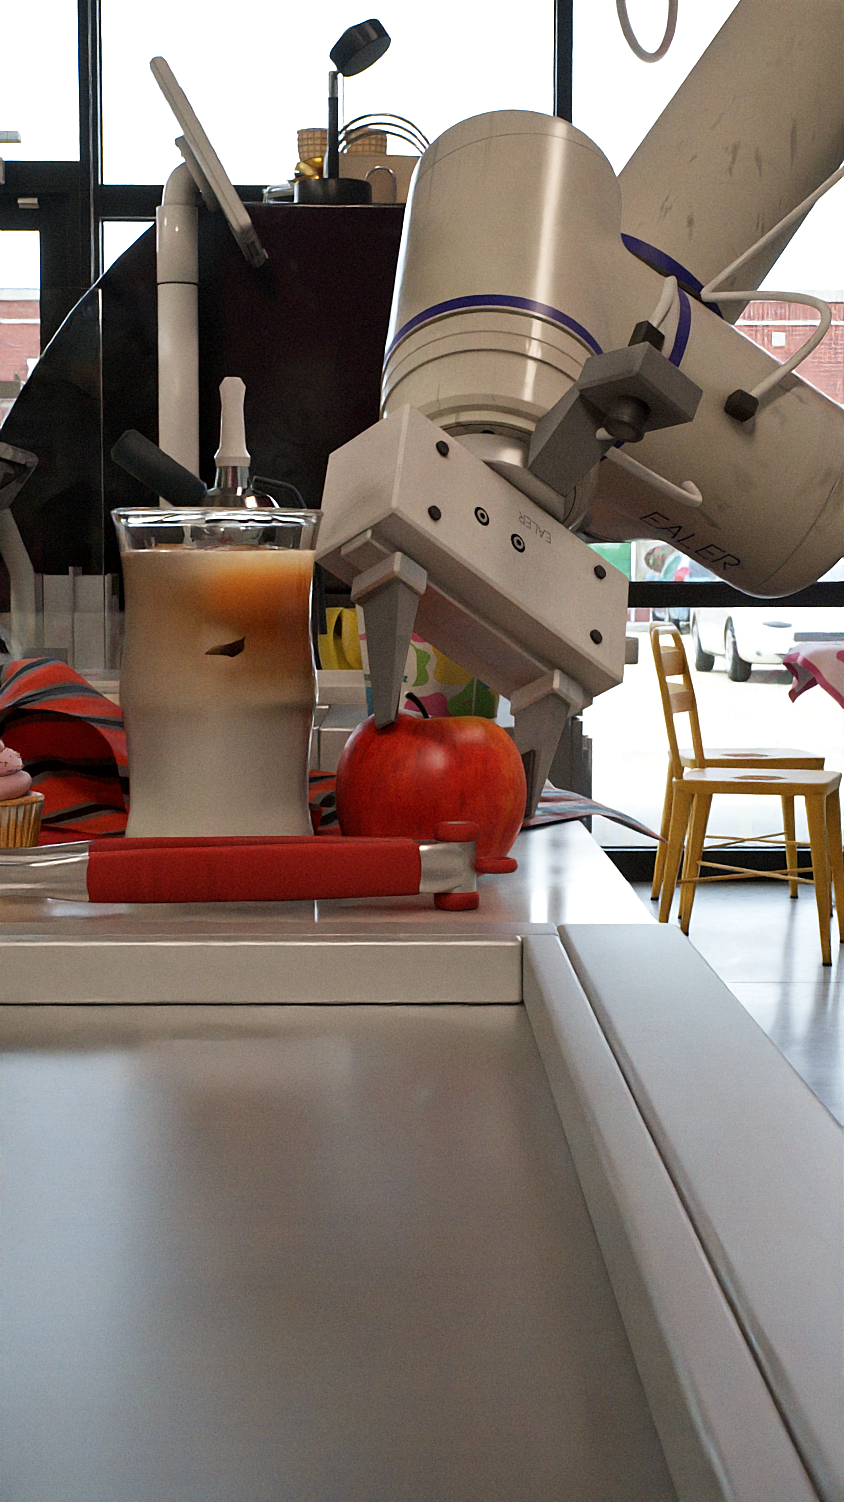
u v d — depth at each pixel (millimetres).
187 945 711
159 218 2425
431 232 1025
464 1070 618
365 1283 431
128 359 2626
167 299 2426
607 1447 350
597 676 955
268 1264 443
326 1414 364
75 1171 512
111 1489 334
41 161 7155
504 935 720
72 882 778
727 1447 296
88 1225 470
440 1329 405
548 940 710
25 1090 594
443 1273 437
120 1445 351
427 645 1428
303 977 711
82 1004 713
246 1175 509
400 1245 456
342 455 941
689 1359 329
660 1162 442
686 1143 455
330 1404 368
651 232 1214
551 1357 390
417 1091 592
